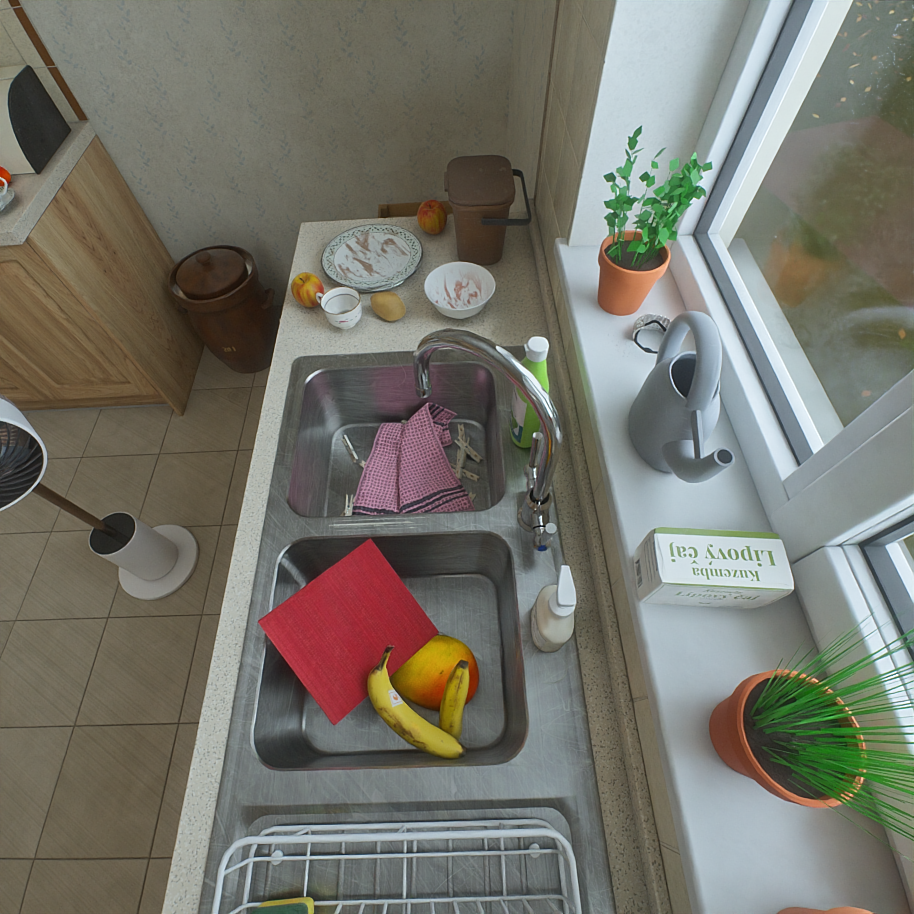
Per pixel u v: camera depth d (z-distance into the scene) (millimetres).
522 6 1237
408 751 801
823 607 482
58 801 1391
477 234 1054
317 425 1028
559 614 598
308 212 1890
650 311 790
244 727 666
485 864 585
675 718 497
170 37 1404
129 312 1749
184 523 1824
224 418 2065
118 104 1548
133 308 1772
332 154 1705
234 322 1906
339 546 834
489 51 1458
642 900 561
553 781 622
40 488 1237
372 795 621
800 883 427
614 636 678
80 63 1449
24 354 1739
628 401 700
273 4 1349
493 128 1646
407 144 1684
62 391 1912
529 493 739
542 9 1003
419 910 567
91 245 1571
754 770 395
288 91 1534
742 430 646
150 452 1992
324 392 1033
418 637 777
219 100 1549
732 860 438
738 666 519
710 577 491
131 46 1419
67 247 1471
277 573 782
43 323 1609
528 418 794
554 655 699
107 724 1489
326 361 997
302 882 582
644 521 607
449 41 1434
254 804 621
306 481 941
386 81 1518
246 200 1839
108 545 1488
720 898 425
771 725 418
